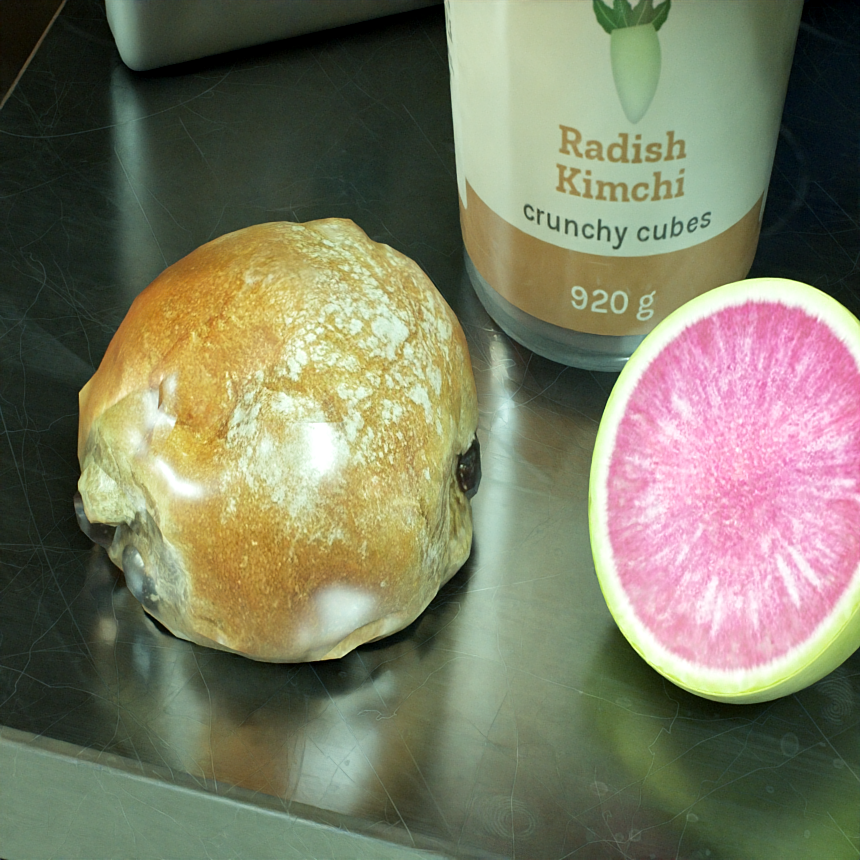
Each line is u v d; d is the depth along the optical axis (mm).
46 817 528
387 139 675
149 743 517
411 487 519
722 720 523
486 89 570
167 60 693
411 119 682
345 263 533
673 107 552
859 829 503
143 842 523
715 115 559
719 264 593
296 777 511
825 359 506
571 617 545
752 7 545
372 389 515
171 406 519
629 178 564
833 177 665
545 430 590
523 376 604
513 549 560
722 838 500
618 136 556
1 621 542
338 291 524
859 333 503
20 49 1316
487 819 503
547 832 501
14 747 519
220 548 511
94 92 690
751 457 511
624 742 519
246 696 527
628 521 525
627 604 520
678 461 521
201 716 523
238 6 692
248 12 694
